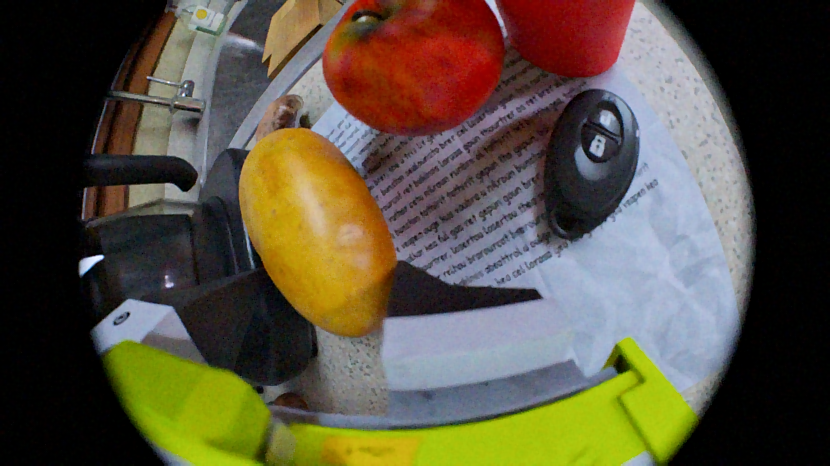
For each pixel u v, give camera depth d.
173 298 0.057
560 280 0.088
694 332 0.054
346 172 0.098
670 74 0.052
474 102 0.075
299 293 0.085
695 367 0.051
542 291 0.092
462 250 0.108
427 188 0.114
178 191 0.324
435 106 0.069
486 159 0.100
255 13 0.346
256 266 0.131
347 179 0.095
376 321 0.092
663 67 0.054
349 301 0.085
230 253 0.138
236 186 0.136
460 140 0.105
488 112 0.098
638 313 0.070
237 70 0.389
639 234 0.070
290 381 0.197
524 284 0.096
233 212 0.138
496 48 0.061
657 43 0.052
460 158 0.106
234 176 0.138
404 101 0.065
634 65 0.061
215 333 0.066
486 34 0.055
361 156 0.132
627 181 0.064
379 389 0.139
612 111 0.063
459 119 0.082
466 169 0.105
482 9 0.051
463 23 0.051
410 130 0.082
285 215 0.084
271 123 0.123
